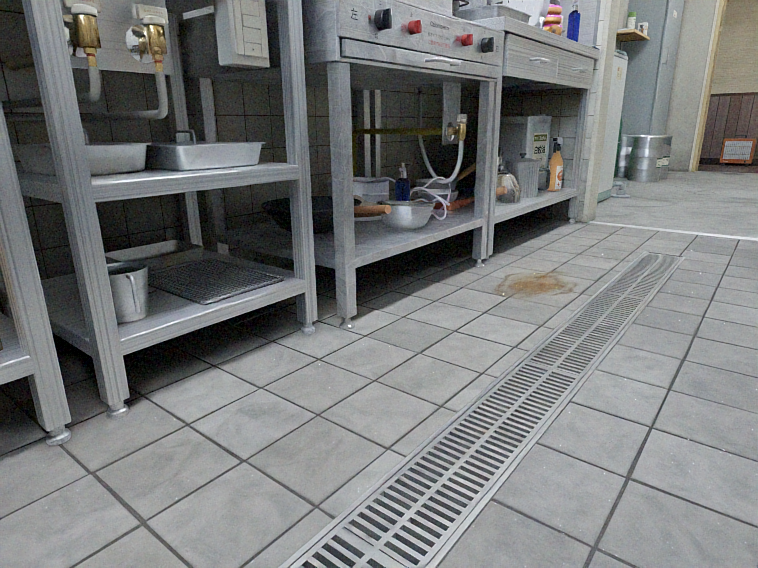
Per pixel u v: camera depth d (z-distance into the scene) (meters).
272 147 1.663
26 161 0.927
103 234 1.288
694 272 1.667
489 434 0.806
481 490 0.683
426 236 1.430
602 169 3.010
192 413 0.875
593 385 0.955
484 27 1.447
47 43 0.686
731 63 5.537
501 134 2.361
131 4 0.813
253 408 0.888
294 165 1.072
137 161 0.930
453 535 0.608
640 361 1.047
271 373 1.013
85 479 0.713
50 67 0.693
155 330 0.884
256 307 1.054
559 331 1.203
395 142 2.175
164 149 0.949
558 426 0.827
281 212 1.373
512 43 1.616
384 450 0.772
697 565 0.565
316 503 0.664
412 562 0.584
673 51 4.730
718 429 0.813
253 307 1.048
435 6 1.513
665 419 0.842
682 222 2.495
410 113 2.223
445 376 0.994
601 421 0.840
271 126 1.646
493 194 1.728
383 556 0.580
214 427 0.833
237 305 1.014
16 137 1.109
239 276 1.161
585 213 2.502
